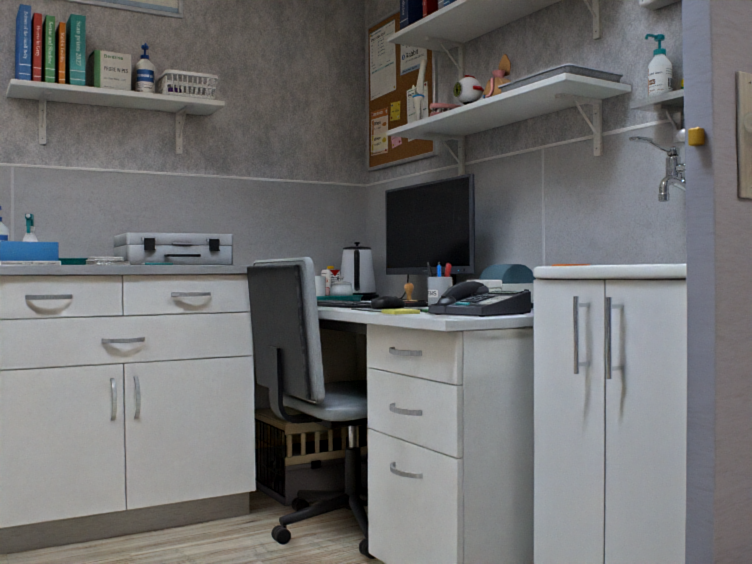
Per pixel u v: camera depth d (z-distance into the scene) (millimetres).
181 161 2899
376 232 3228
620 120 2068
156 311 2392
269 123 3084
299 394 2206
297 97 3148
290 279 2182
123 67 2658
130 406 2349
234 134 3008
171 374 2416
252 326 2489
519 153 2425
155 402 2389
